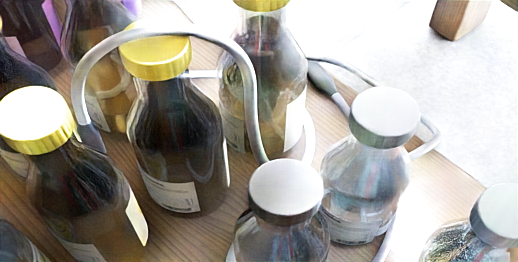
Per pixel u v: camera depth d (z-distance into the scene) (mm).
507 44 833
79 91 369
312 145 528
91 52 343
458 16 790
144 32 335
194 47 586
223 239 498
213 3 611
